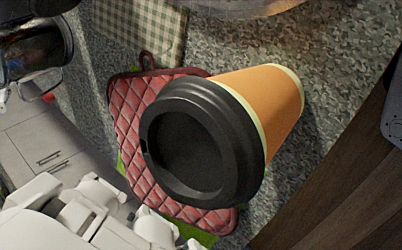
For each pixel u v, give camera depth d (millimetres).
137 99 355
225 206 168
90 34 396
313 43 175
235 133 138
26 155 1928
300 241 1313
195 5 229
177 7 258
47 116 2164
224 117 140
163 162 194
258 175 144
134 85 350
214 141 154
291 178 238
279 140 165
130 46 338
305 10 168
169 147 184
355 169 949
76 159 1931
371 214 938
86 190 74
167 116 173
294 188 239
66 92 537
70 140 2030
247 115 137
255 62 223
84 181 92
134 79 346
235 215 294
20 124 2100
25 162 1892
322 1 155
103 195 81
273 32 197
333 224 1116
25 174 1834
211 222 325
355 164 942
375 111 805
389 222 874
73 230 51
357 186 962
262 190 273
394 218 851
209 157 161
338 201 1061
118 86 377
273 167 251
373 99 797
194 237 403
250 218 301
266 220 282
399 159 778
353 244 1050
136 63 348
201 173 172
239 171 140
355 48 151
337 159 1005
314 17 166
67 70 497
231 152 138
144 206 102
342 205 1049
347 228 1057
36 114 2172
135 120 374
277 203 262
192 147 169
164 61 306
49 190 53
